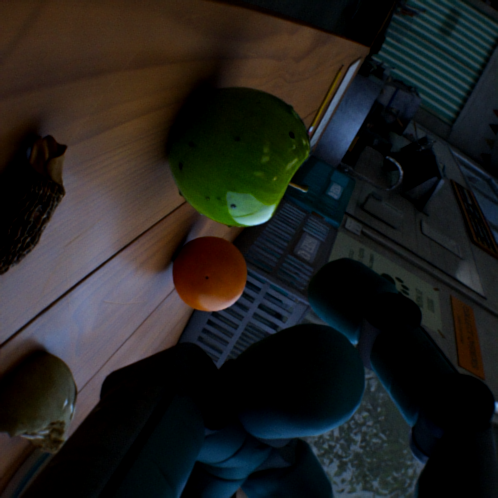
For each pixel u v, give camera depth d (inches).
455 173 212.15
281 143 9.58
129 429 3.00
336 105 55.48
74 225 8.16
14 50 4.16
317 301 6.58
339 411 3.60
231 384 4.25
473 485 3.62
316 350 3.71
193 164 9.69
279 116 9.78
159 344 26.84
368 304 6.03
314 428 3.61
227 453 4.27
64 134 6.19
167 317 24.22
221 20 8.95
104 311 12.84
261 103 9.82
